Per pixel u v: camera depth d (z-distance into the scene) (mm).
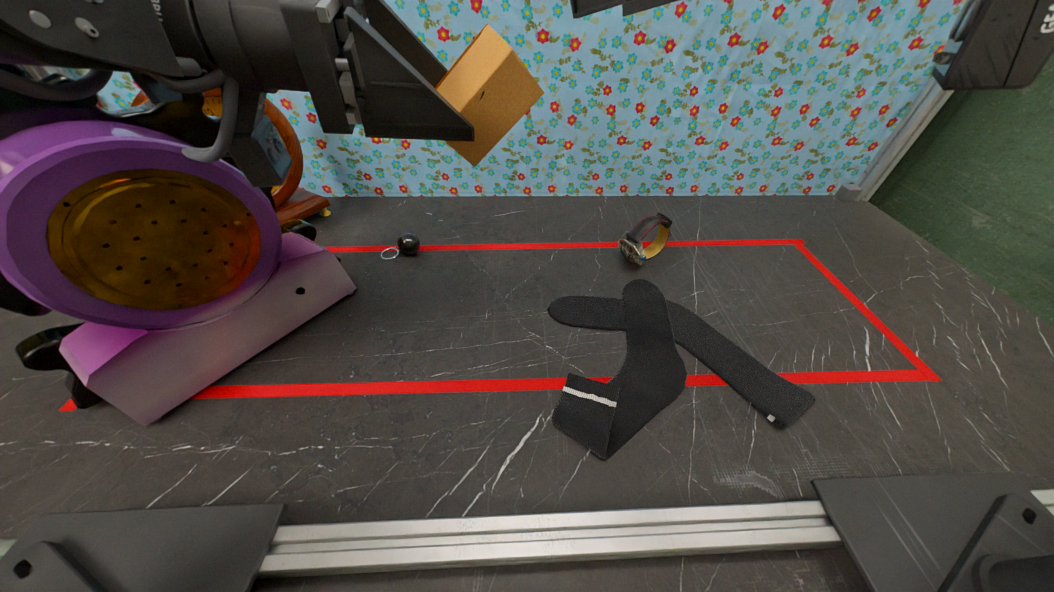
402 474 319
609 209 682
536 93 262
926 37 546
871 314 484
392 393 379
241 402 368
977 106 1106
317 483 312
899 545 258
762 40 539
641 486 316
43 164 235
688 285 521
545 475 321
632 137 638
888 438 354
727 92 590
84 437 338
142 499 300
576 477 321
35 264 247
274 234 373
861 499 280
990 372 417
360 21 194
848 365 420
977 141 1107
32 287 250
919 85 596
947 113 1169
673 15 511
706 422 363
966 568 240
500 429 353
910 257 586
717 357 420
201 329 348
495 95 253
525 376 399
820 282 533
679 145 653
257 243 361
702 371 409
